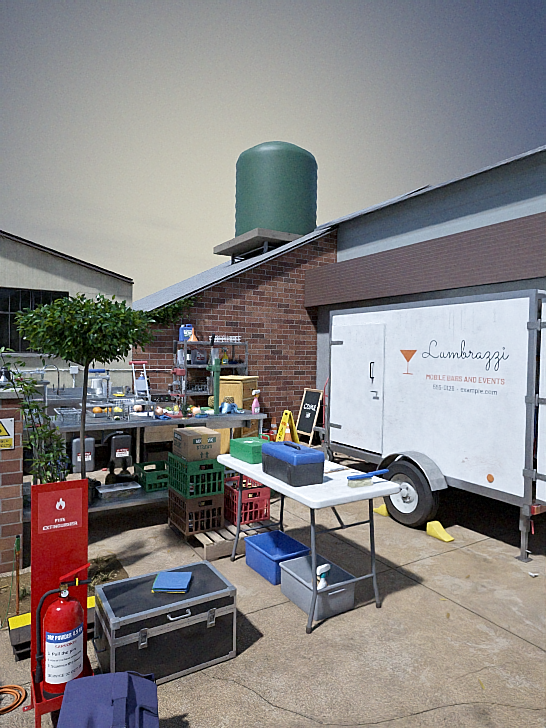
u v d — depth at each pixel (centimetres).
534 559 344.0
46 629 184.0
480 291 542.5
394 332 440.0
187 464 341.6
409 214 686.2
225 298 718.8
